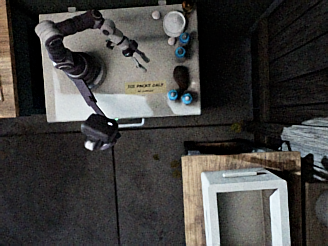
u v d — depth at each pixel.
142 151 1.910
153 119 1.889
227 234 1.019
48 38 0.583
